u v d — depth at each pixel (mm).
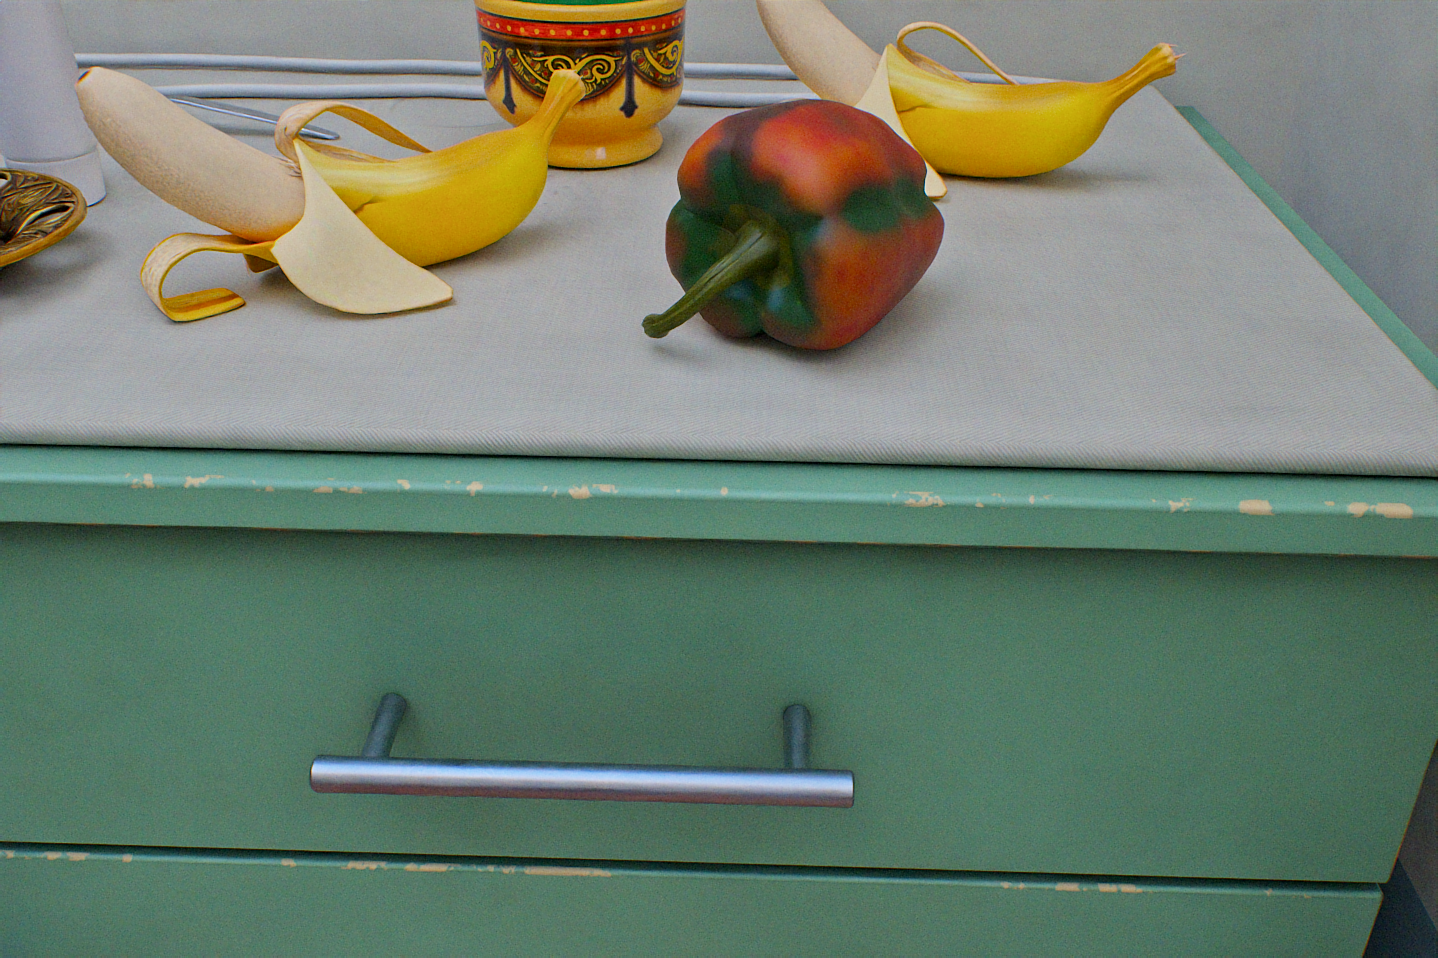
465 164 483
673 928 492
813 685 436
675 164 604
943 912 484
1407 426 401
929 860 472
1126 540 391
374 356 434
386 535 414
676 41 580
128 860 484
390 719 433
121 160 433
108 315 459
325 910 493
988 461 396
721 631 427
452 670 438
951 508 388
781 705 441
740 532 394
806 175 397
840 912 485
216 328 451
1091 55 732
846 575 415
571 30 551
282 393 412
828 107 423
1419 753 442
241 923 498
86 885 491
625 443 397
